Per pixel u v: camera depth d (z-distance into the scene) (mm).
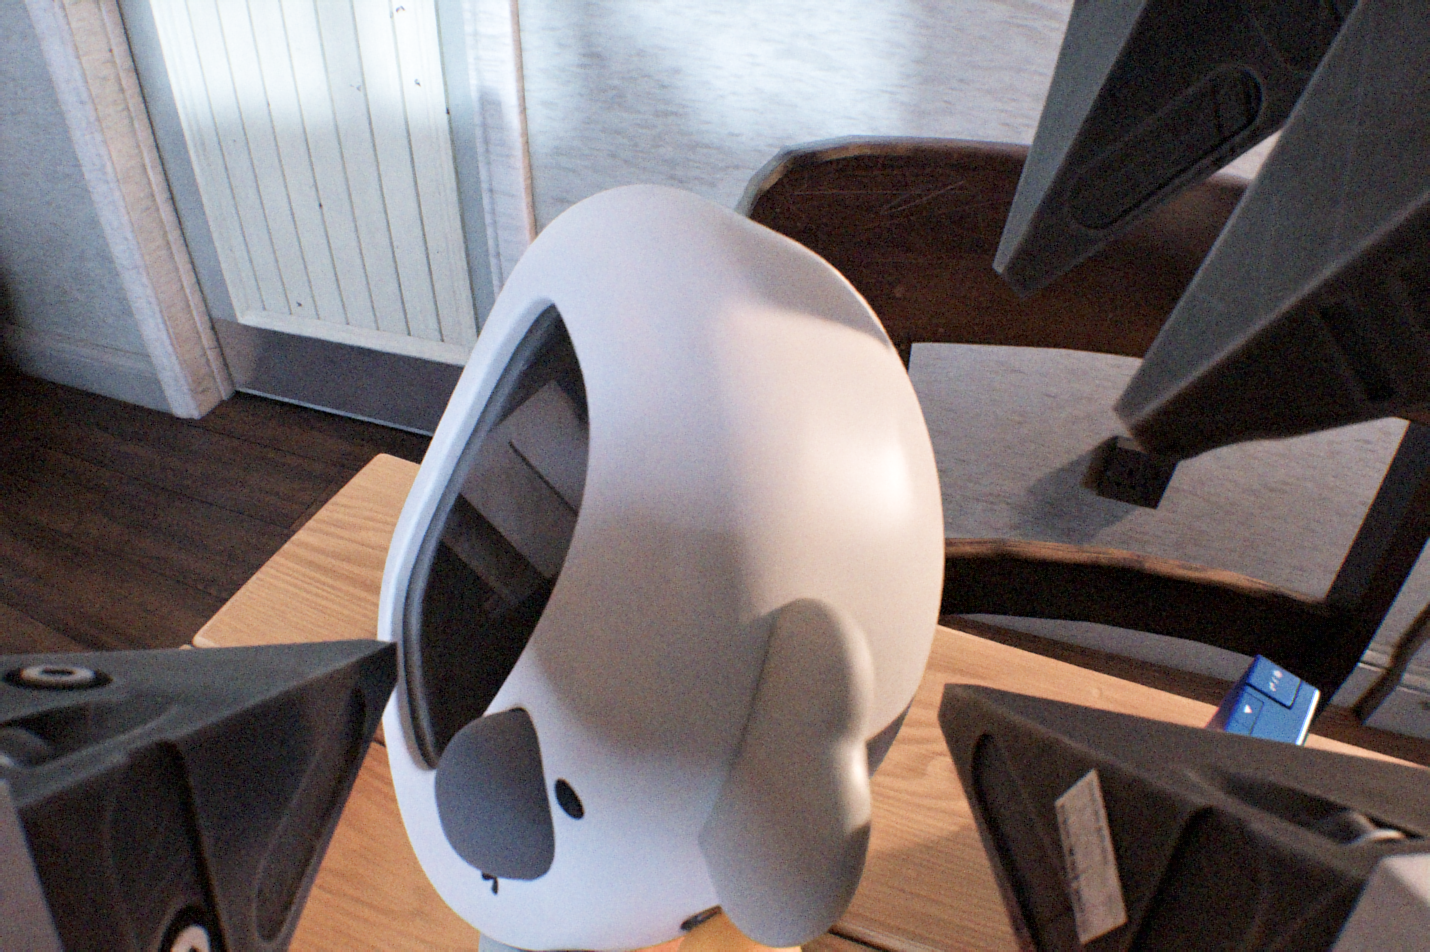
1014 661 339
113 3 1222
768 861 74
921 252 420
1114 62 91
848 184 398
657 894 94
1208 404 62
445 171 1254
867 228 411
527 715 101
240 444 1660
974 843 279
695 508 84
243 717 56
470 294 1398
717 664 82
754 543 83
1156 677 1247
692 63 948
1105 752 64
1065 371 1039
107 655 66
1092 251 103
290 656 79
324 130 1283
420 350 1517
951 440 1164
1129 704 321
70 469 1596
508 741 96
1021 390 1078
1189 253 410
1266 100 91
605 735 87
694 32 922
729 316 92
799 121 953
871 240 415
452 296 1423
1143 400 67
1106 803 61
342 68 1199
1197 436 65
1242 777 57
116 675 60
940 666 337
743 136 987
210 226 1486
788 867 72
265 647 82
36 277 1639
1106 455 1092
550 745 94
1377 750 1121
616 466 91
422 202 1318
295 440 1670
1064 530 1193
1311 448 972
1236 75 90
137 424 1714
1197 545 1127
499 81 1015
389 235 1384
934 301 436
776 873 73
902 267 424
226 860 53
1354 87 50
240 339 1680
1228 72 90
